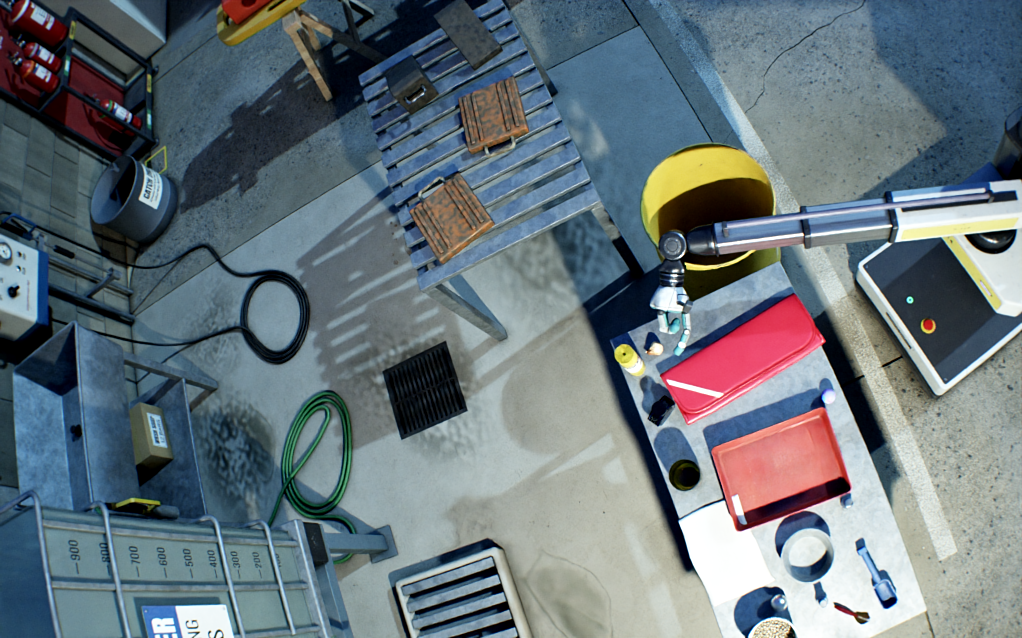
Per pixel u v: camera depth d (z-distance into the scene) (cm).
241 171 356.9
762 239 157.5
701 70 271.3
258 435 307.0
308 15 294.1
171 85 410.3
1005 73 219.9
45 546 127.7
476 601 243.1
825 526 158.2
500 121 220.6
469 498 262.0
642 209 200.6
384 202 313.0
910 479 204.6
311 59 316.4
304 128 346.6
